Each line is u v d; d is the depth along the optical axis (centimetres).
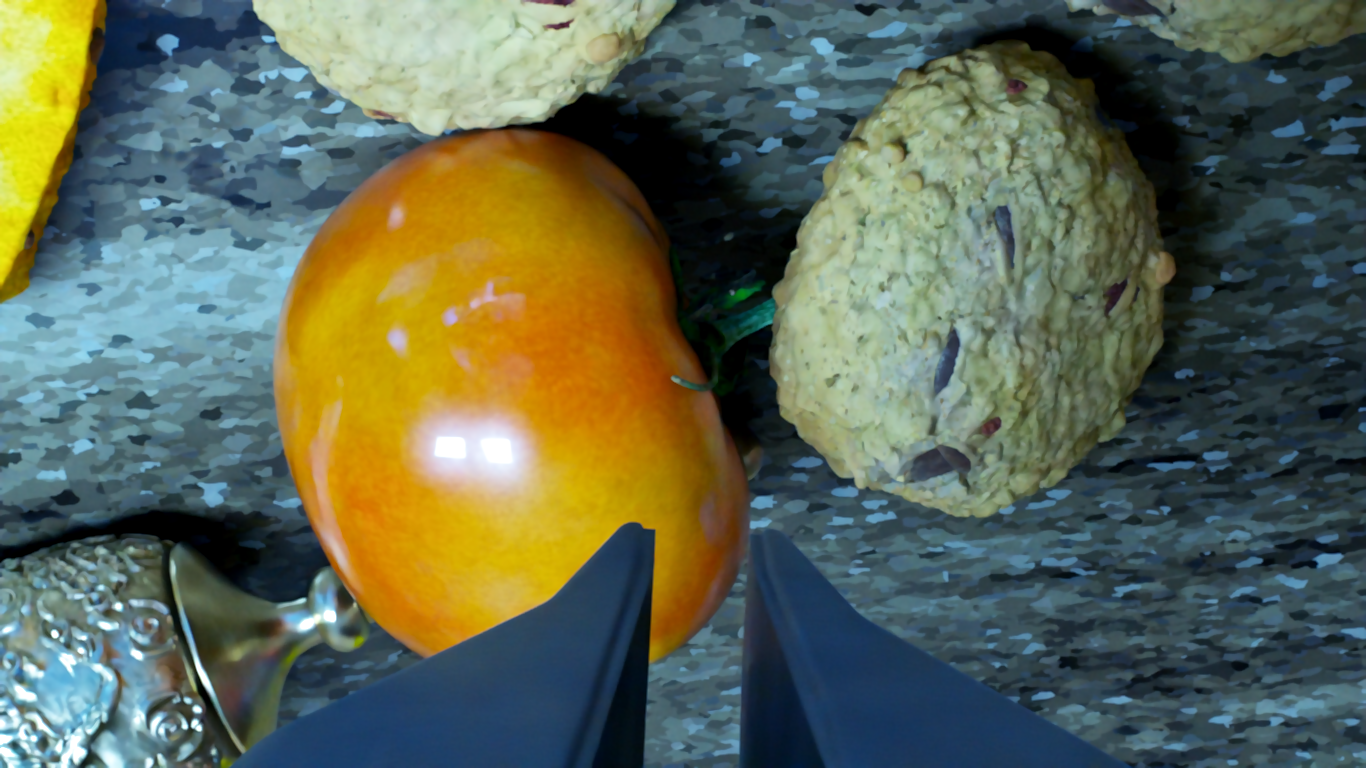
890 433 38.6
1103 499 47.4
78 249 42.3
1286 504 47.7
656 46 40.2
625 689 18.8
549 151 37.7
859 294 37.7
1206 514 47.8
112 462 45.5
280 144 41.1
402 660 49.3
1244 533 48.2
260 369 44.2
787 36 40.2
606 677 18.1
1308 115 41.7
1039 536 47.9
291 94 40.4
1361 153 42.3
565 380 35.4
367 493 36.2
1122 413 41.9
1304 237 43.4
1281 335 44.9
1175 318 44.5
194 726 43.5
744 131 41.4
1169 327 44.6
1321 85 41.3
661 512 36.2
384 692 17.3
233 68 40.1
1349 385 45.8
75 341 43.6
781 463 46.3
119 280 42.8
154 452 45.4
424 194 36.8
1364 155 42.3
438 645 37.4
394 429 35.7
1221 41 37.7
